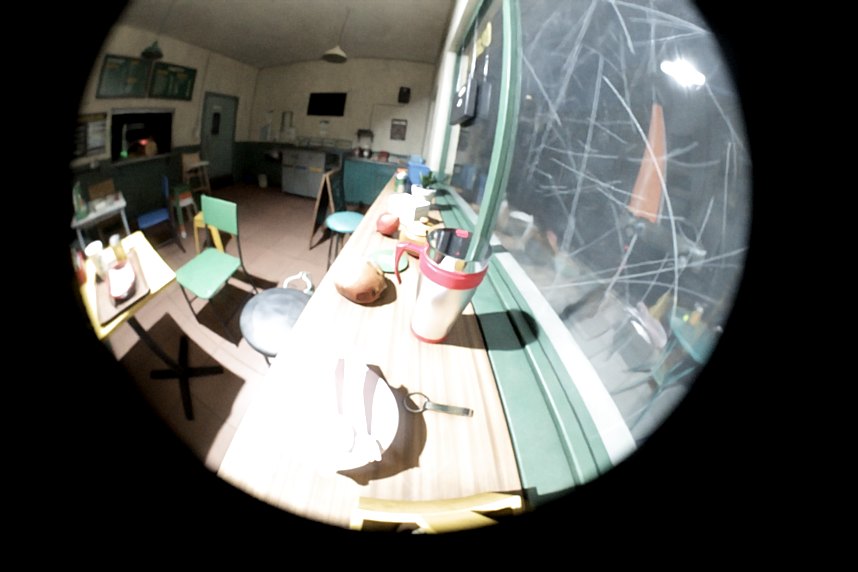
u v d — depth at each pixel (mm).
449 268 180
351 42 2389
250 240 1619
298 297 521
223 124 2490
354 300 281
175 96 1092
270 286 1147
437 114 1629
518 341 218
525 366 165
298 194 3294
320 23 1721
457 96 986
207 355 344
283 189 3215
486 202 534
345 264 311
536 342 200
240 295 915
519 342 216
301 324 209
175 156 1441
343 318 247
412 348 213
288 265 1475
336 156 3528
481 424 88
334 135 3433
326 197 1988
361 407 85
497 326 259
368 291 285
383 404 98
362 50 2708
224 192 2630
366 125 3381
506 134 470
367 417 79
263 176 3425
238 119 2901
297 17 1463
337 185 1945
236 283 1000
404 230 479
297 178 3153
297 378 99
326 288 304
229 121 2641
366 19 1732
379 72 3108
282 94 3187
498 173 499
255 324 341
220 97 2167
